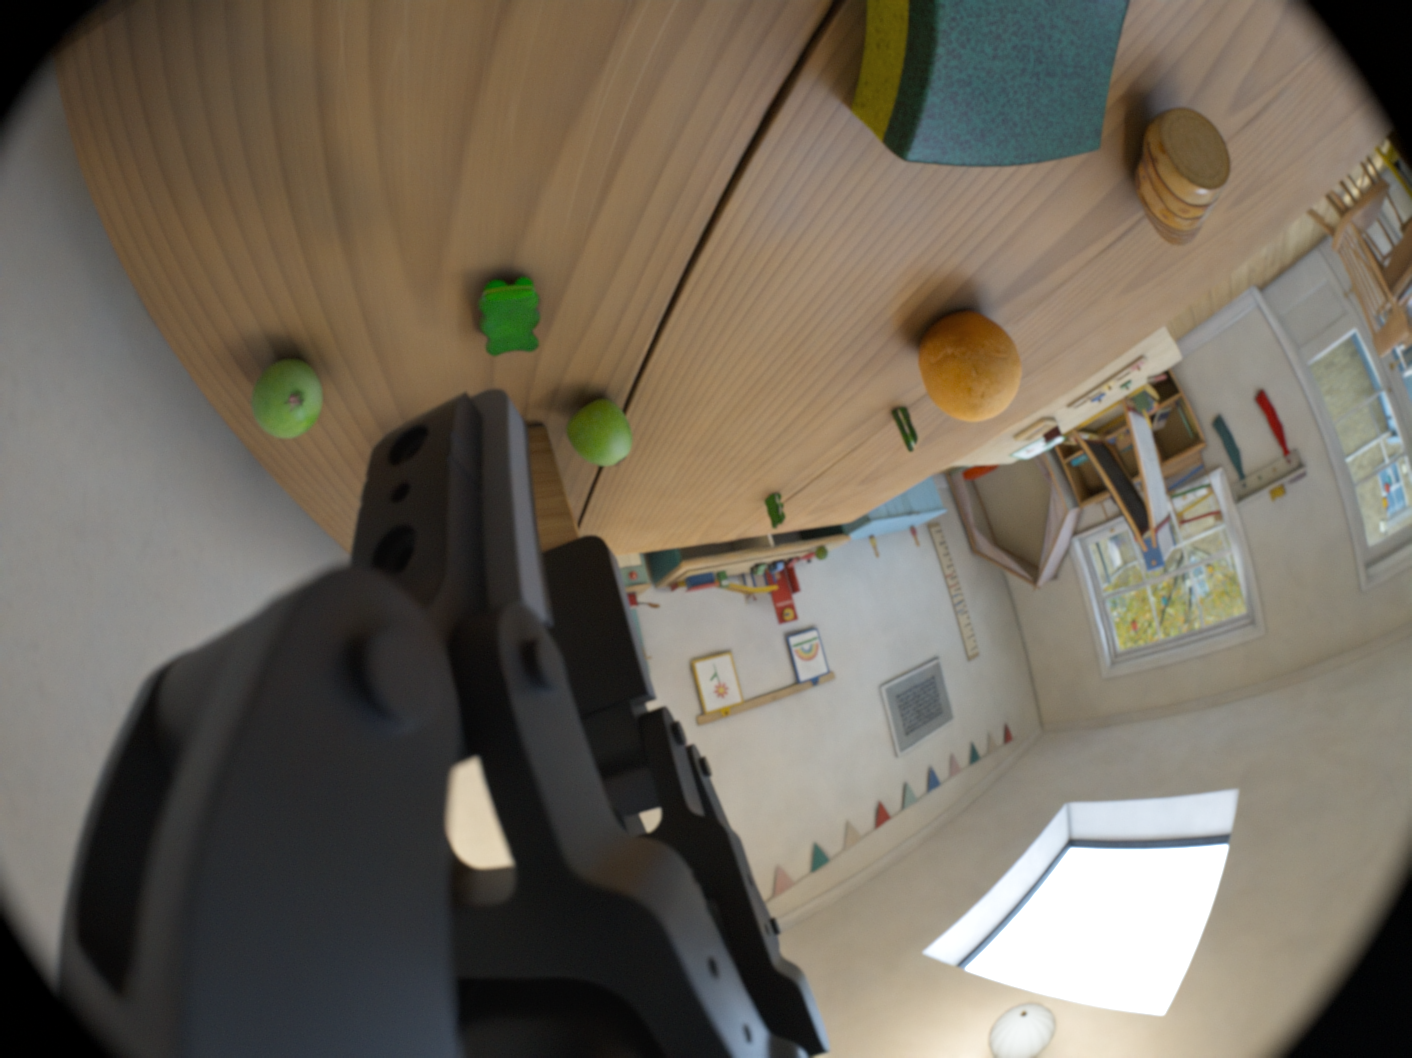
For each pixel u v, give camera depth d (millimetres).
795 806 2184
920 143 71
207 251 58
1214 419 1709
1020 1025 445
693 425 238
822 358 202
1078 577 2891
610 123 79
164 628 82
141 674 64
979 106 59
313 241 77
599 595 89
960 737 2769
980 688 3008
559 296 131
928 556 3257
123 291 51
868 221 124
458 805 1079
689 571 2049
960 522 3580
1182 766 1392
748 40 63
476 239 100
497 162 81
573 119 76
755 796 2135
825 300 161
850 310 170
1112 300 177
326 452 162
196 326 75
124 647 58
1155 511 1238
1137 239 126
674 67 68
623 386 189
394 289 104
